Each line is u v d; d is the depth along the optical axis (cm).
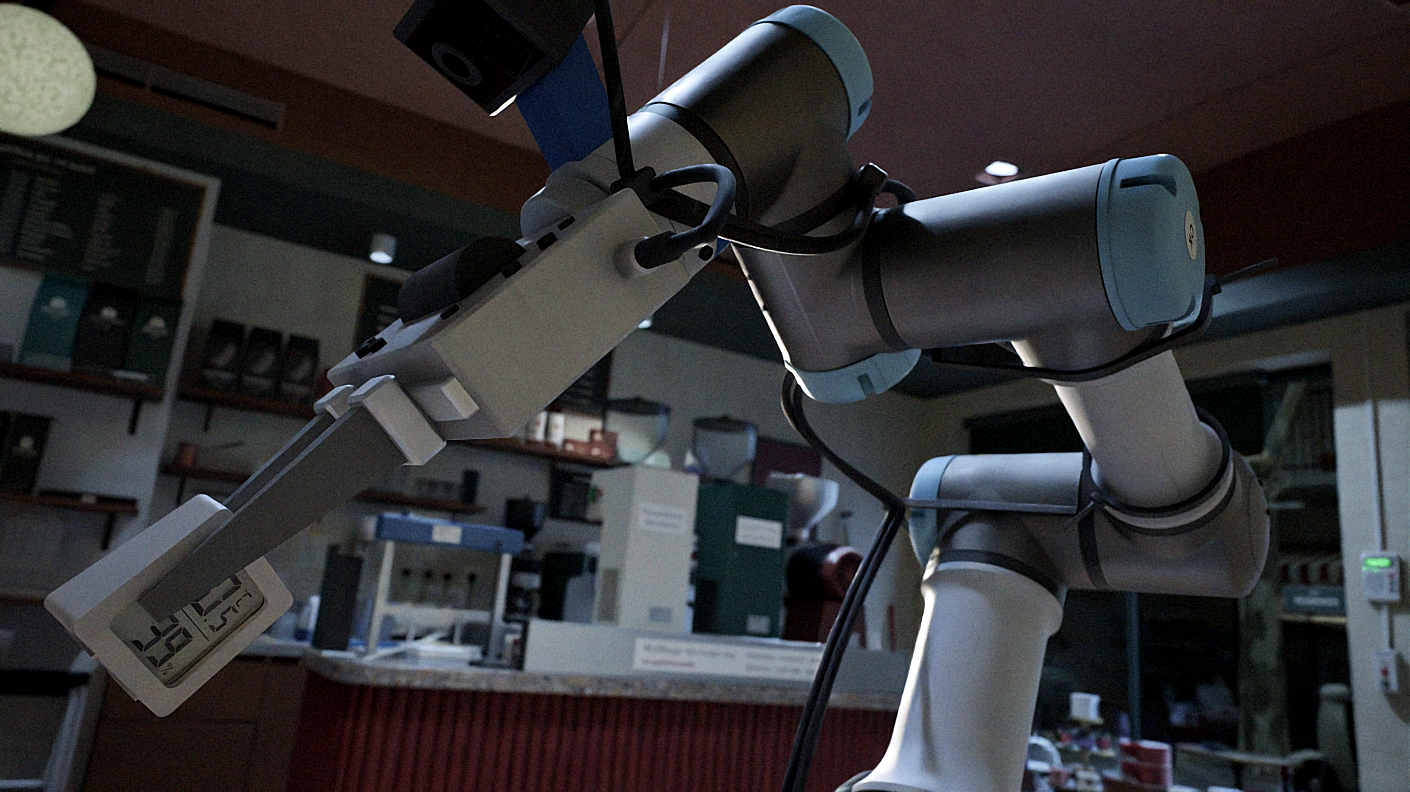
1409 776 348.5
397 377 31.0
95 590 26.9
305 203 380.0
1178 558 49.1
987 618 50.8
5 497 300.0
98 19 355.0
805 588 308.6
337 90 393.3
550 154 36.8
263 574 30.3
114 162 347.5
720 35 369.3
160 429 343.4
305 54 378.5
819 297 41.9
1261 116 399.6
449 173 411.4
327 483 28.7
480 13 32.5
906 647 561.8
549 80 34.7
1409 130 373.9
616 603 264.9
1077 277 35.6
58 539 324.4
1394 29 336.5
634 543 266.9
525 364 28.0
